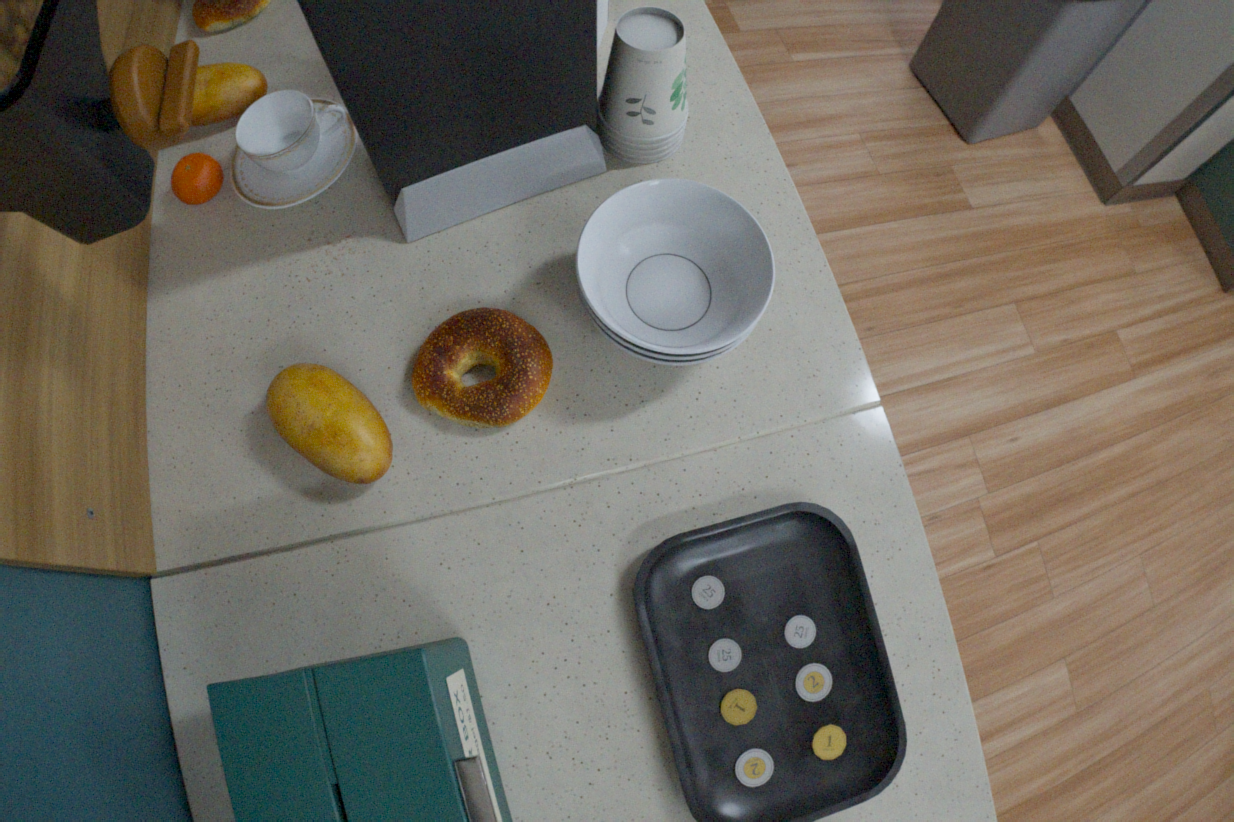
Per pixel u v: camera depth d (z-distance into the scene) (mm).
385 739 298
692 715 416
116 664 377
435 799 290
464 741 340
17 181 214
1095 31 1254
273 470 467
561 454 474
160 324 502
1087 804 1166
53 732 294
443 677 341
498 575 448
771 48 1773
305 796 288
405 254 521
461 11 354
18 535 300
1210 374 1494
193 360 492
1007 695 1254
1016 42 1334
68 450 366
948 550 1353
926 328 1511
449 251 522
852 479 471
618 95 484
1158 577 1325
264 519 456
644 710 423
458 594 444
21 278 340
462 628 437
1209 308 1560
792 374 494
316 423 421
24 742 267
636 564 452
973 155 1679
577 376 492
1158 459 1417
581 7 387
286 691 304
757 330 504
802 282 518
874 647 420
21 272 340
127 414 447
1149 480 1401
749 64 1749
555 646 435
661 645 425
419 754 297
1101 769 1190
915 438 1429
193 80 250
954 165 1664
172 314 504
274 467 468
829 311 510
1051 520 1372
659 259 489
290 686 304
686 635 434
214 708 299
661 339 460
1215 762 1170
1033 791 1184
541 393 469
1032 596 1320
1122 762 1191
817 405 487
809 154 1655
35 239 358
